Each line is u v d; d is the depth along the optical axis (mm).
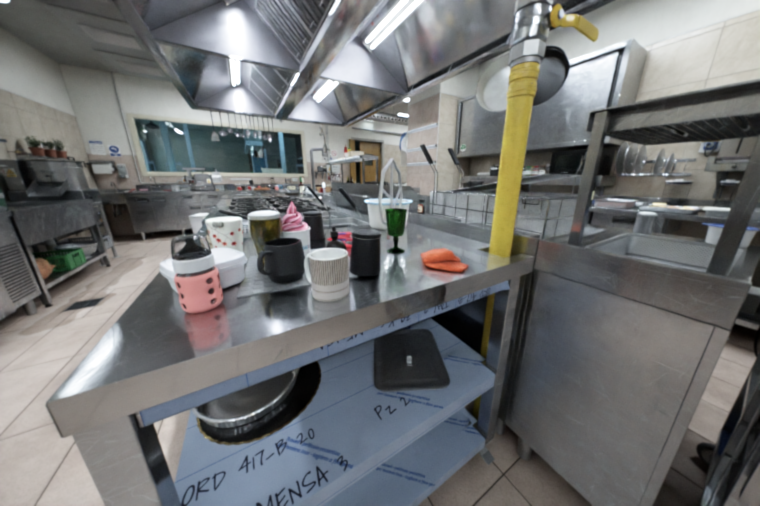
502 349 839
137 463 337
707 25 1976
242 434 645
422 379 818
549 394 821
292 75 2471
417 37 2148
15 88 3027
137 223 4307
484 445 944
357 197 1996
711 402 1266
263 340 387
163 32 1766
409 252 834
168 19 1733
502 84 1993
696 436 1097
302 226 727
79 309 2113
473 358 927
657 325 574
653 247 1082
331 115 4495
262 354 391
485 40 1874
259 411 668
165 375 327
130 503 344
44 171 2738
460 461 866
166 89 4583
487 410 923
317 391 779
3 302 1725
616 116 727
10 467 965
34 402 1242
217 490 532
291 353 417
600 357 681
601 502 728
